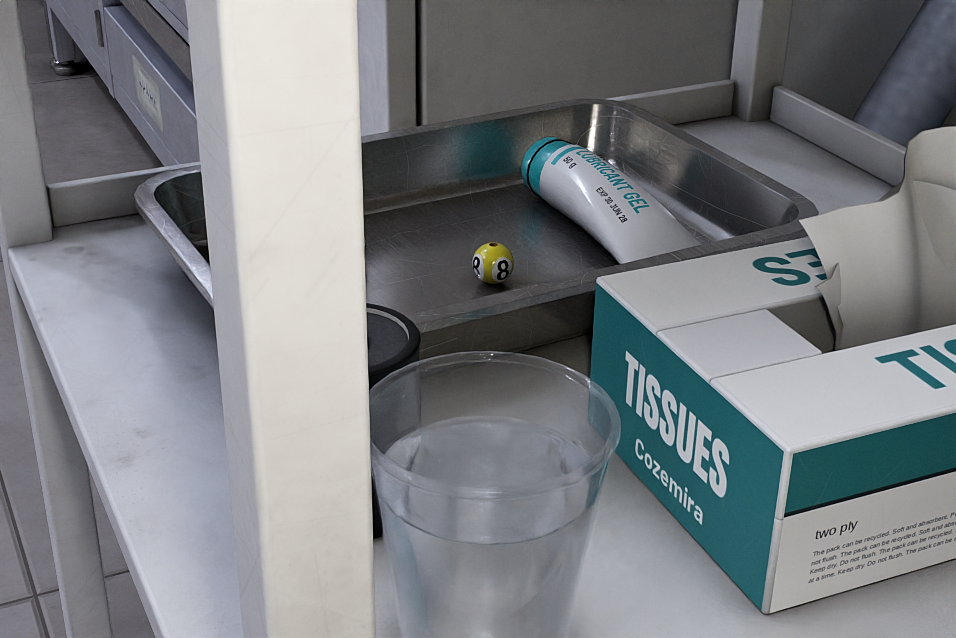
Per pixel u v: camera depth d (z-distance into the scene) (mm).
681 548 438
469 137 675
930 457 406
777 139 755
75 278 599
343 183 221
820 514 398
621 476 473
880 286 444
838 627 407
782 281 470
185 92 1376
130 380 525
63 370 531
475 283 590
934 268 457
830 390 408
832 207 675
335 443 243
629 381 463
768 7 748
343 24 209
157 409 507
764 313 451
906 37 930
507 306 510
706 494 428
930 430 401
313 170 218
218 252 232
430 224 643
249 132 210
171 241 552
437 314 500
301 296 227
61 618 1023
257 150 212
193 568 427
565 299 533
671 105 766
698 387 420
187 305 578
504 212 656
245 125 209
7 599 1042
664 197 666
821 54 958
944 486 415
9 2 578
